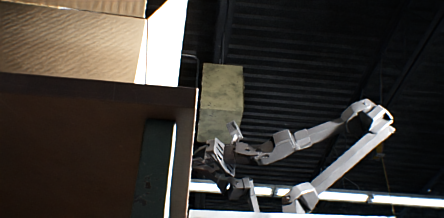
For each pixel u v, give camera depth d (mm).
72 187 846
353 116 1164
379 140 1150
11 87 639
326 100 5853
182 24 1007
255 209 1608
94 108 655
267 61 5314
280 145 1195
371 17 4771
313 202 1128
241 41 5073
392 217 8609
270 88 5693
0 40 756
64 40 777
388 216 8490
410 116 6141
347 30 4962
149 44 901
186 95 661
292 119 6190
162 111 657
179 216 934
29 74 656
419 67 5392
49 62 744
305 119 6184
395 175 7380
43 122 685
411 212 8391
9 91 634
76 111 662
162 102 649
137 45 796
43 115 671
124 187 841
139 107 651
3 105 654
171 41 998
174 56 1060
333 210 8420
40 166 788
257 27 4940
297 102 5942
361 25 4895
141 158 629
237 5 4678
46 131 704
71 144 731
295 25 4872
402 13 4684
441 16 3922
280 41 5073
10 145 737
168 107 649
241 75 3719
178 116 665
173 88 667
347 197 5912
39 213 938
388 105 4847
